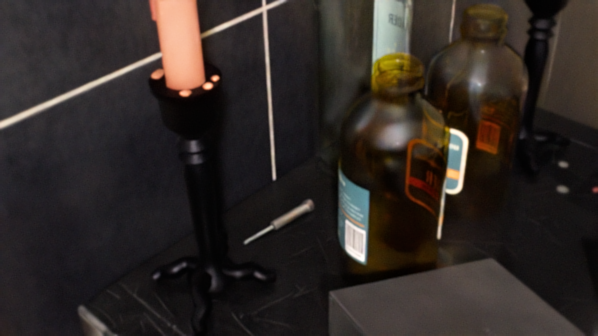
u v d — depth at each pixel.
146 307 0.491
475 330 0.395
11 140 0.499
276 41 0.658
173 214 0.647
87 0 0.500
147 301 0.495
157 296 0.499
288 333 0.469
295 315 0.481
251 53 0.640
